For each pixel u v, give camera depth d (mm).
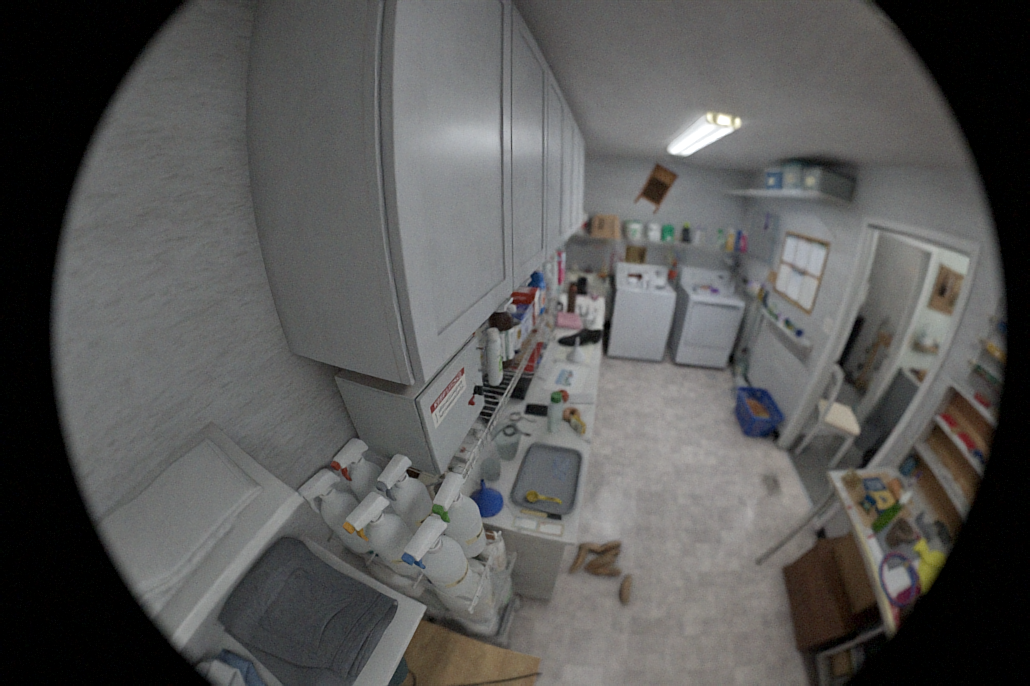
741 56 565
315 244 330
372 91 225
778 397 2171
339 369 591
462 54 329
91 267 101
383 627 288
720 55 604
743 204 3024
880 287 2377
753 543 1292
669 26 523
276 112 255
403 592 616
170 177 186
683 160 2855
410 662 484
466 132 400
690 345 3192
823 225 1608
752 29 408
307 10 179
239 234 324
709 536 1422
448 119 345
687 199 3233
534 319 1256
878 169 911
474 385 726
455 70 326
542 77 757
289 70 224
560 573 1332
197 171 225
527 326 1208
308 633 230
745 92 816
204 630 147
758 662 618
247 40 198
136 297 173
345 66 215
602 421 2526
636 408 2667
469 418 713
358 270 327
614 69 892
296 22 188
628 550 1432
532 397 1407
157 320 208
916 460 591
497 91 473
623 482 1915
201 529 145
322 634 235
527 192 772
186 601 79
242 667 137
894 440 793
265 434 399
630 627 999
